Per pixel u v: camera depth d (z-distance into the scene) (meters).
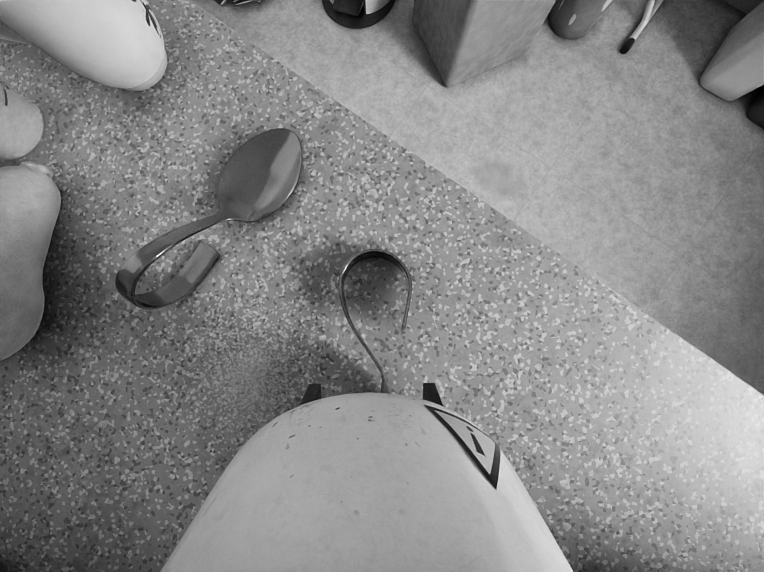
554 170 1.083
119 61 0.152
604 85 1.101
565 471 0.159
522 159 1.089
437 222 0.171
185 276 0.170
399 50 1.136
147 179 0.178
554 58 1.115
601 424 0.160
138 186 0.178
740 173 1.062
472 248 0.169
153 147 0.180
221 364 0.168
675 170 1.069
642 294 1.040
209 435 0.166
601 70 1.106
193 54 0.183
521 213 1.074
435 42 1.038
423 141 1.106
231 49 0.183
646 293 1.040
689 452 0.157
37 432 0.169
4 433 0.169
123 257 0.175
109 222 0.177
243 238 0.174
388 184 0.173
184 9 0.186
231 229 0.174
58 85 0.185
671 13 1.115
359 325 0.168
